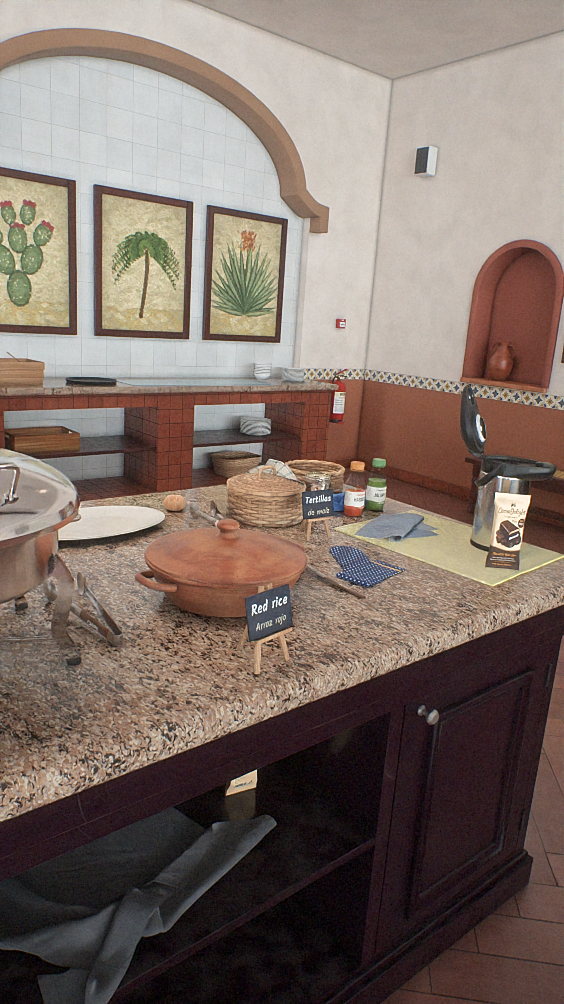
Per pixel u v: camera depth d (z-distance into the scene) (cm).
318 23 515.3
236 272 579.3
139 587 135.4
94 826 93.2
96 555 151.0
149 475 526.2
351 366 676.9
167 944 112.7
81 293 504.3
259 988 141.4
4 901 118.3
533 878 190.7
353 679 111.5
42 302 486.4
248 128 557.1
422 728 140.6
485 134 557.2
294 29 529.0
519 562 157.8
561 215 515.5
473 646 140.8
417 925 159.3
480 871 173.0
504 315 586.1
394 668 118.1
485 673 151.2
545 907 181.3
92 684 99.8
